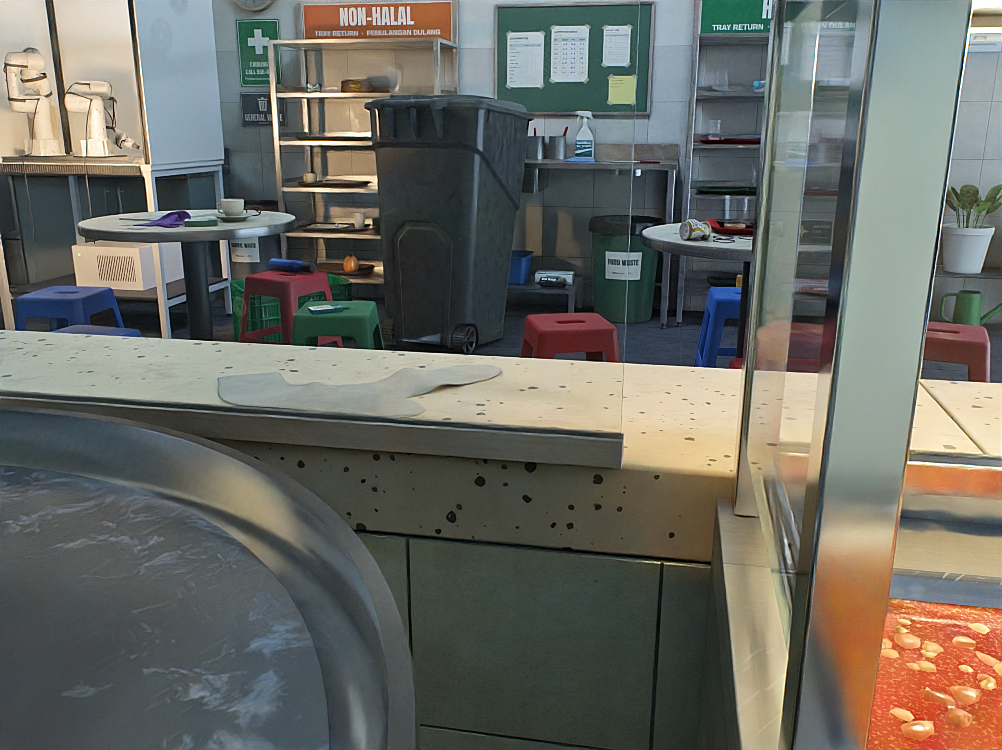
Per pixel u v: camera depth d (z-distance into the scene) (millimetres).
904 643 471
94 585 441
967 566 533
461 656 719
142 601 426
